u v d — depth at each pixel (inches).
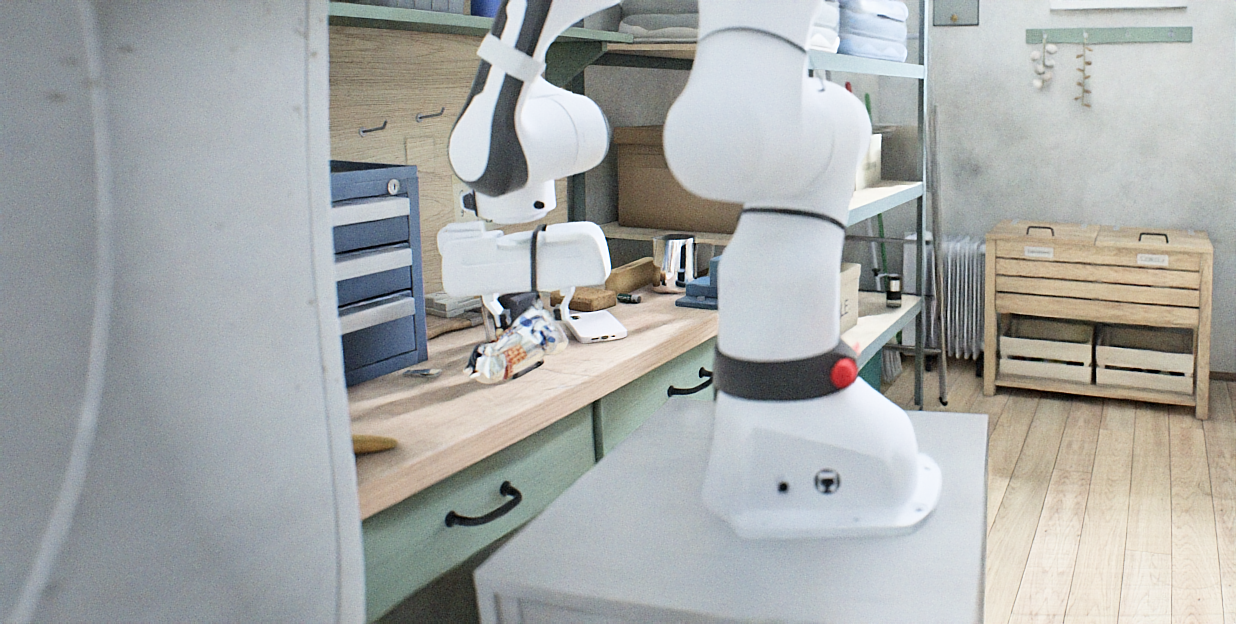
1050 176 151.98
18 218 16.56
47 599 18.24
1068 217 151.42
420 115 57.54
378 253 42.36
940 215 123.60
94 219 17.19
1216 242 144.51
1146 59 146.36
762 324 27.52
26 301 16.74
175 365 18.81
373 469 32.00
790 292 27.60
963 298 148.99
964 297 149.79
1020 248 133.76
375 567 31.79
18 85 16.49
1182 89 144.91
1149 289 128.45
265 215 20.66
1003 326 150.91
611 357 49.07
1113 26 147.66
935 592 23.53
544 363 47.56
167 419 18.82
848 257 146.49
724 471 27.83
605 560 24.49
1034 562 87.17
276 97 20.95
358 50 52.09
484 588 22.91
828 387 28.08
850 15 96.73
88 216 17.13
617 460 31.73
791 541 26.22
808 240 28.74
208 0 19.13
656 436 34.16
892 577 24.29
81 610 18.61
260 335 20.49
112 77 17.69
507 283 39.10
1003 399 134.81
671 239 67.52
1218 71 143.14
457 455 35.92
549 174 35.44
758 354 27.59
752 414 27.47
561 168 35.83
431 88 58.56
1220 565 85.58
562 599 22.63
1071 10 149.58
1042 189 152.50
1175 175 145.89
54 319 16.99
